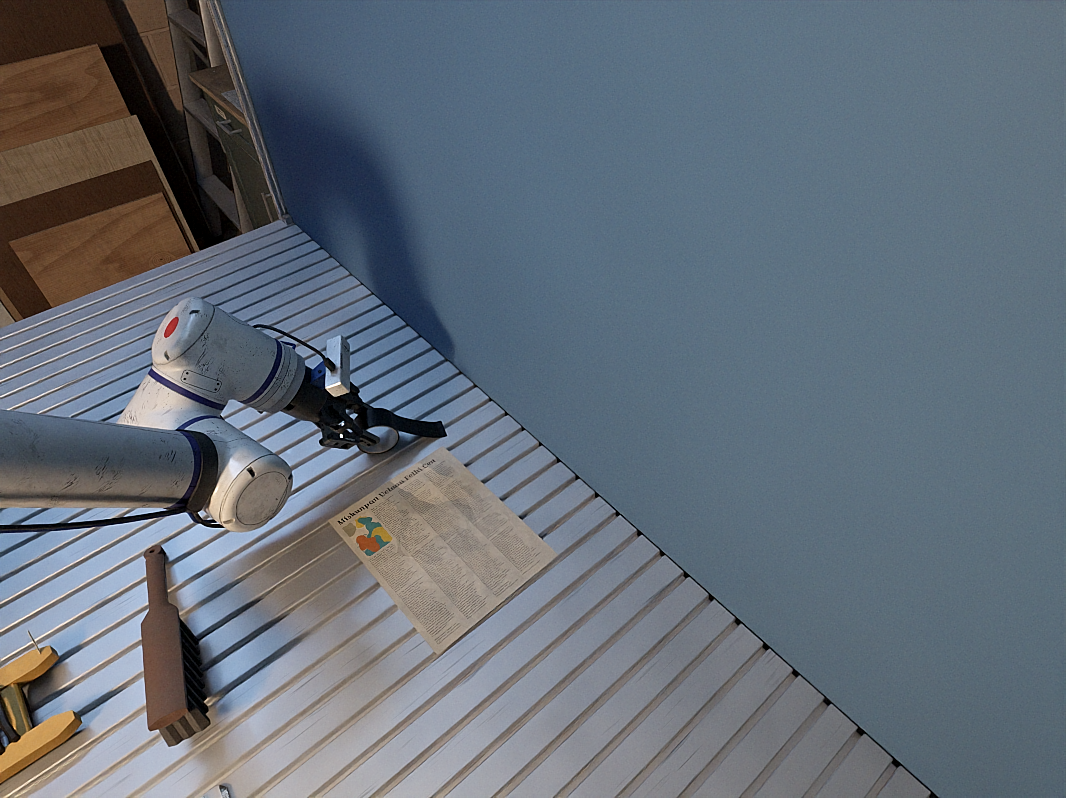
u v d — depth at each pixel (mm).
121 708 829
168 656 785
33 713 827
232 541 993
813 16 446
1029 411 461
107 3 2328
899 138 441
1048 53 360
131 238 2440
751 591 838
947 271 458
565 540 984
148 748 798
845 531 657
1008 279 431
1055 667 545
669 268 671
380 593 930
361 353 1276
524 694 832
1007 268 428
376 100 980
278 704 829
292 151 1368
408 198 1055
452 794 758
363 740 799
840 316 542
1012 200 407
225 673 857
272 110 1343
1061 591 508
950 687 649
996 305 444
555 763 778
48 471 590
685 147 581
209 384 847
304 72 1131
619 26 574
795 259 549
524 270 888
